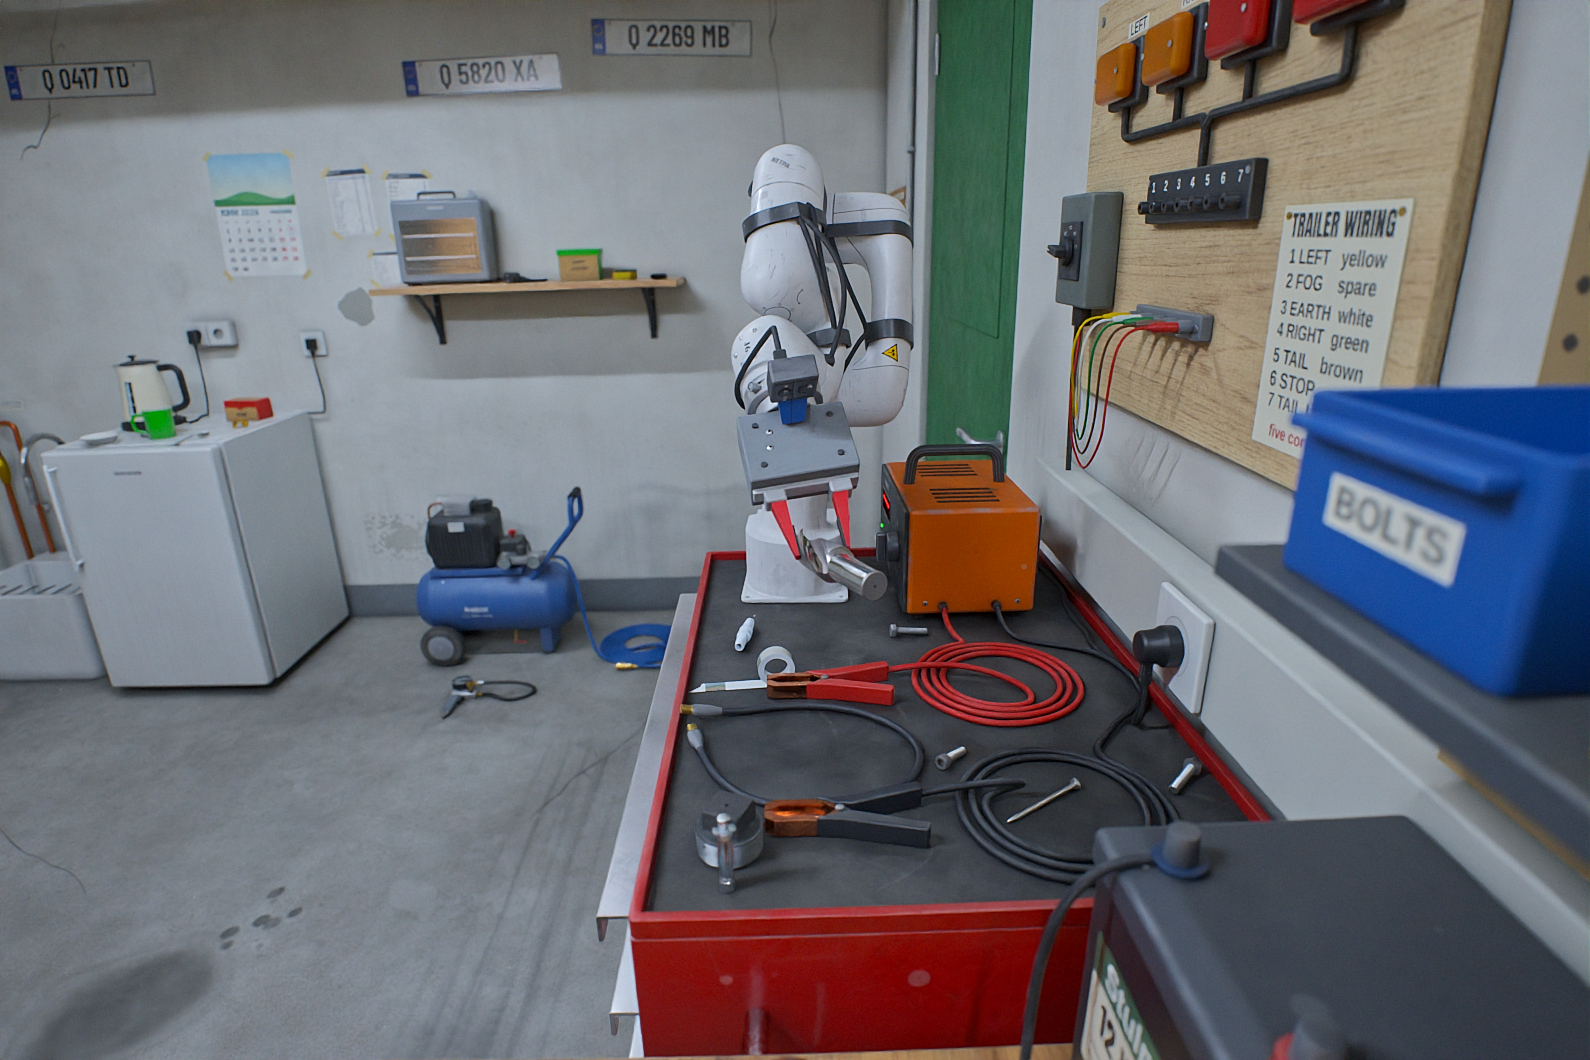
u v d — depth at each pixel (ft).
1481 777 0.714
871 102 9.079
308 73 8.877
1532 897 1.212
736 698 2.666
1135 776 2.208
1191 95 2.362
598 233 9.482
